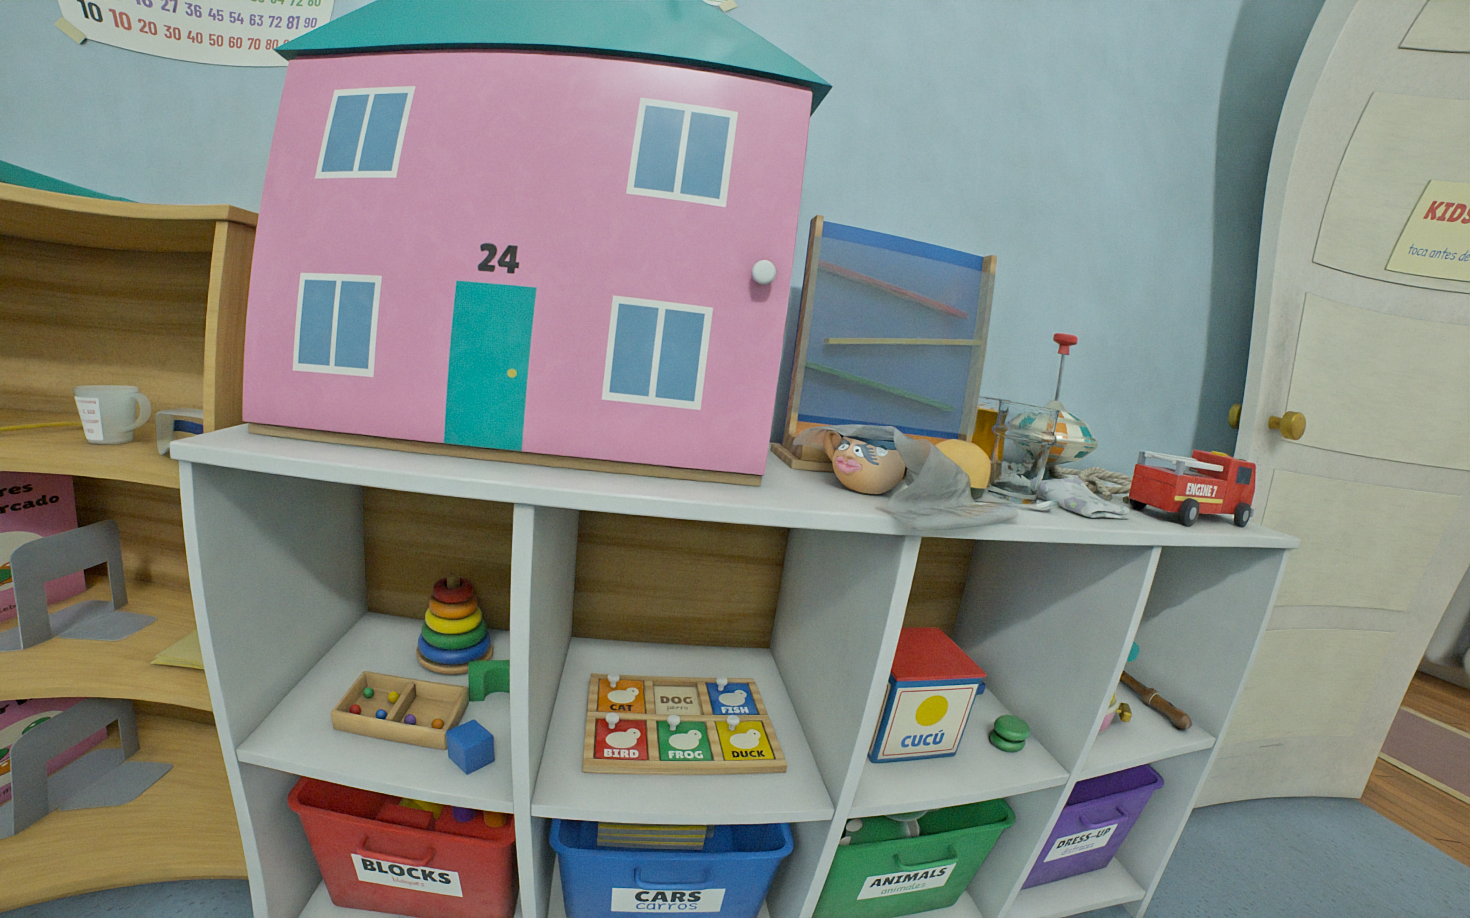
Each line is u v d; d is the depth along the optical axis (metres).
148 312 0.686
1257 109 0.895
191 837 0.611
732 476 0.536
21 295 0.655
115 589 0.660
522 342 0.482
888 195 0.838
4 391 0.675
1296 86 0.689
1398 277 0.752
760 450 0.525
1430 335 0.785
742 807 0.544
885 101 0.811
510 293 0.473
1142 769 0.752
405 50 0.425
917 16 0.788
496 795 0.507
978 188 0.853
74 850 0.587
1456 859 0.934
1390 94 0.683
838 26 0.779
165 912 0.576
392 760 0.518
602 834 0.787
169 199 0.683
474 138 0.444
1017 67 0.822
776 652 0.871
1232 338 0.979
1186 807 0.666
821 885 0.571
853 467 0.546
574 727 0.645
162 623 0.660
